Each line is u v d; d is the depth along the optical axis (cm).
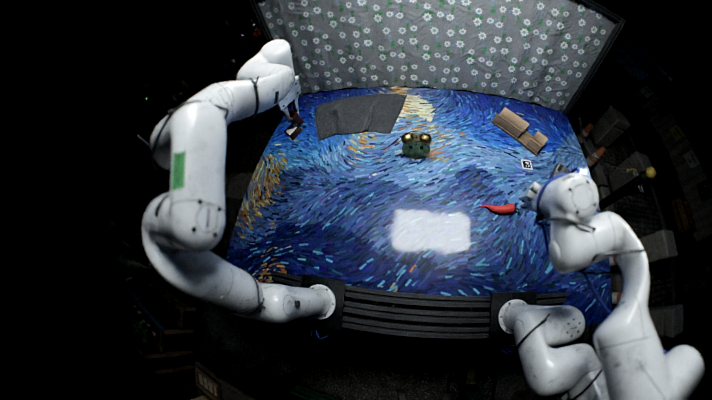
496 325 60.4
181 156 11.4
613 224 22.5
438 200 81.7
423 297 64.5
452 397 113.4
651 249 109.6
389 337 131.2
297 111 57.0
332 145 92.0
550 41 66.9
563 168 37.0
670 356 9.3
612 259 127.7
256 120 215.7
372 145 91.7
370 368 121.3
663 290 124.1
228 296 22.1
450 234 76.7
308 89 107.9
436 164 88.0
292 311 38.2
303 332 128.2
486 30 70.9
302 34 69.9
